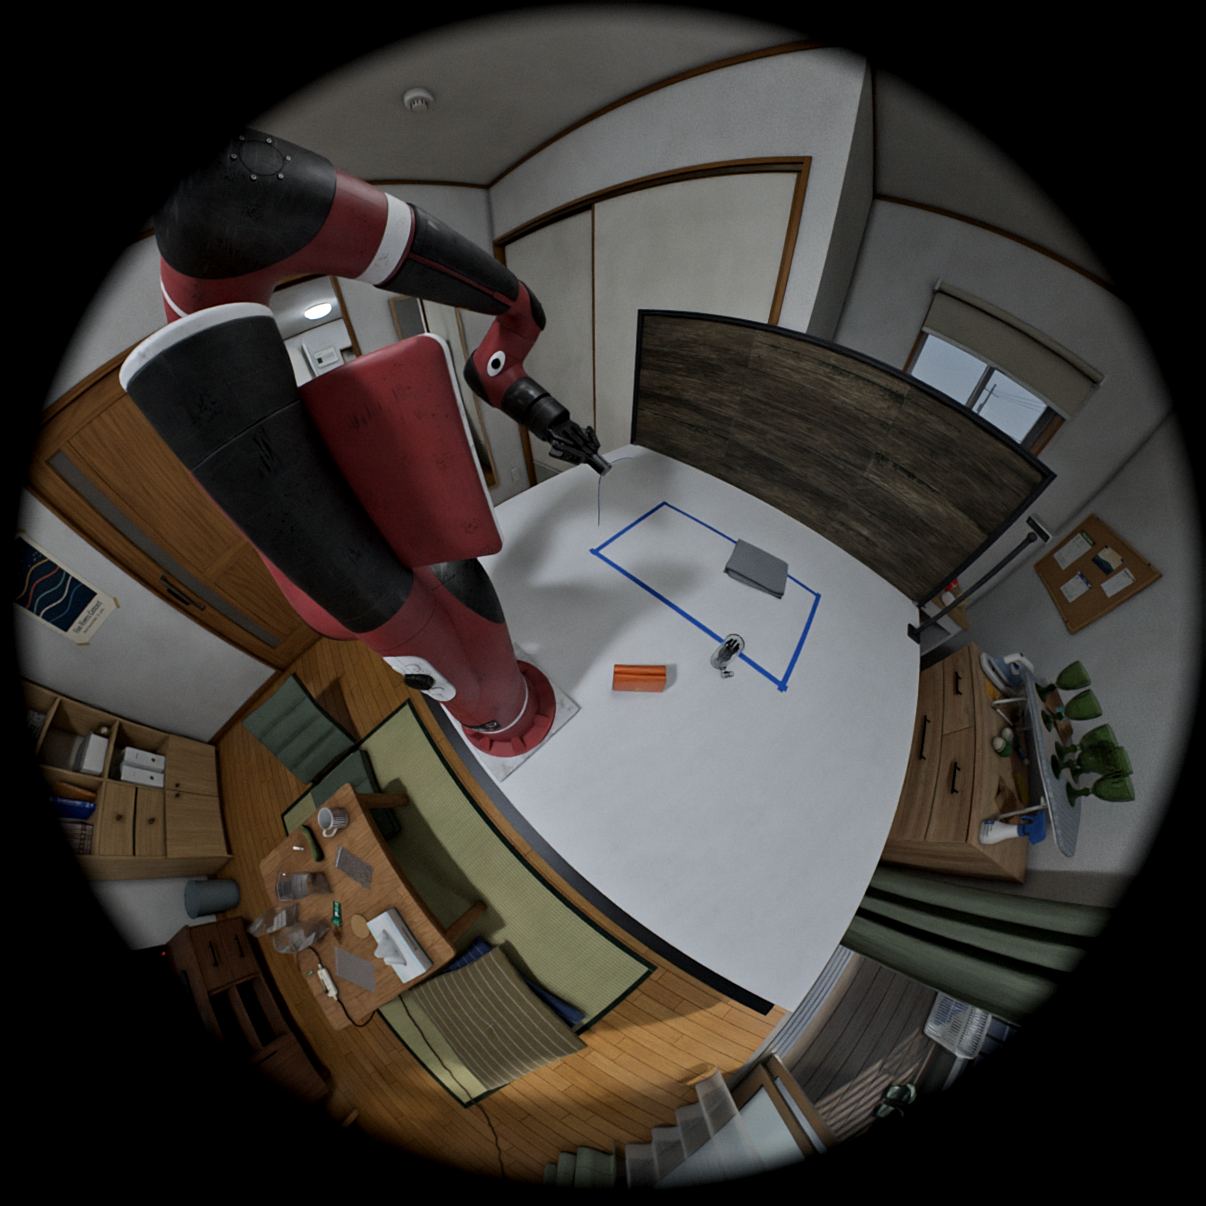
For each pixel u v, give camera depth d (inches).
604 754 18.55
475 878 29.85
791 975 6.74
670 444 45.21
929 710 27.75
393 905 16.53
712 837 14.56
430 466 5.28
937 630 38.66
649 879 12.92
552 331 45.57
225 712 32.40
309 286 28.70
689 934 10.14
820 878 11.28
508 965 18.60
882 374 16.73
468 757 17.83
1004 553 26.91
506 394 14.68
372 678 51.05
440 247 4.61
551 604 26.71
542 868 32.47
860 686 20.88
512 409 15.36
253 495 2.62
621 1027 13.59
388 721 45.49
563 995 17.52
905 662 22.00
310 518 3.88
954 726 20.93
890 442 20.59
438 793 38.43
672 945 9.75
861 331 28.69
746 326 23.62
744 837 14.31
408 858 29.74
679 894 12.11
